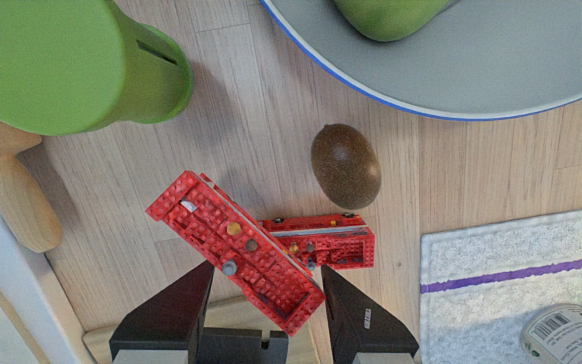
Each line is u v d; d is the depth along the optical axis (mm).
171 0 180
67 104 78
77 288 245
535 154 226
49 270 233
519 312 274
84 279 243
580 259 257
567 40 141
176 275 246
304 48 102
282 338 251
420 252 251
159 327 91
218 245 136
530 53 148
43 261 229
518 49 153
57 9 71
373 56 162
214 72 195
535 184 235
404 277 259
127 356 84
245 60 193
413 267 256
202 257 241
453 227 244
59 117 79
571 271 261
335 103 206
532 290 266
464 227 245
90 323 258
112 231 230
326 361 288
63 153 208
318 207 232
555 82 127
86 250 234
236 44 190
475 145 221
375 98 109
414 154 221
